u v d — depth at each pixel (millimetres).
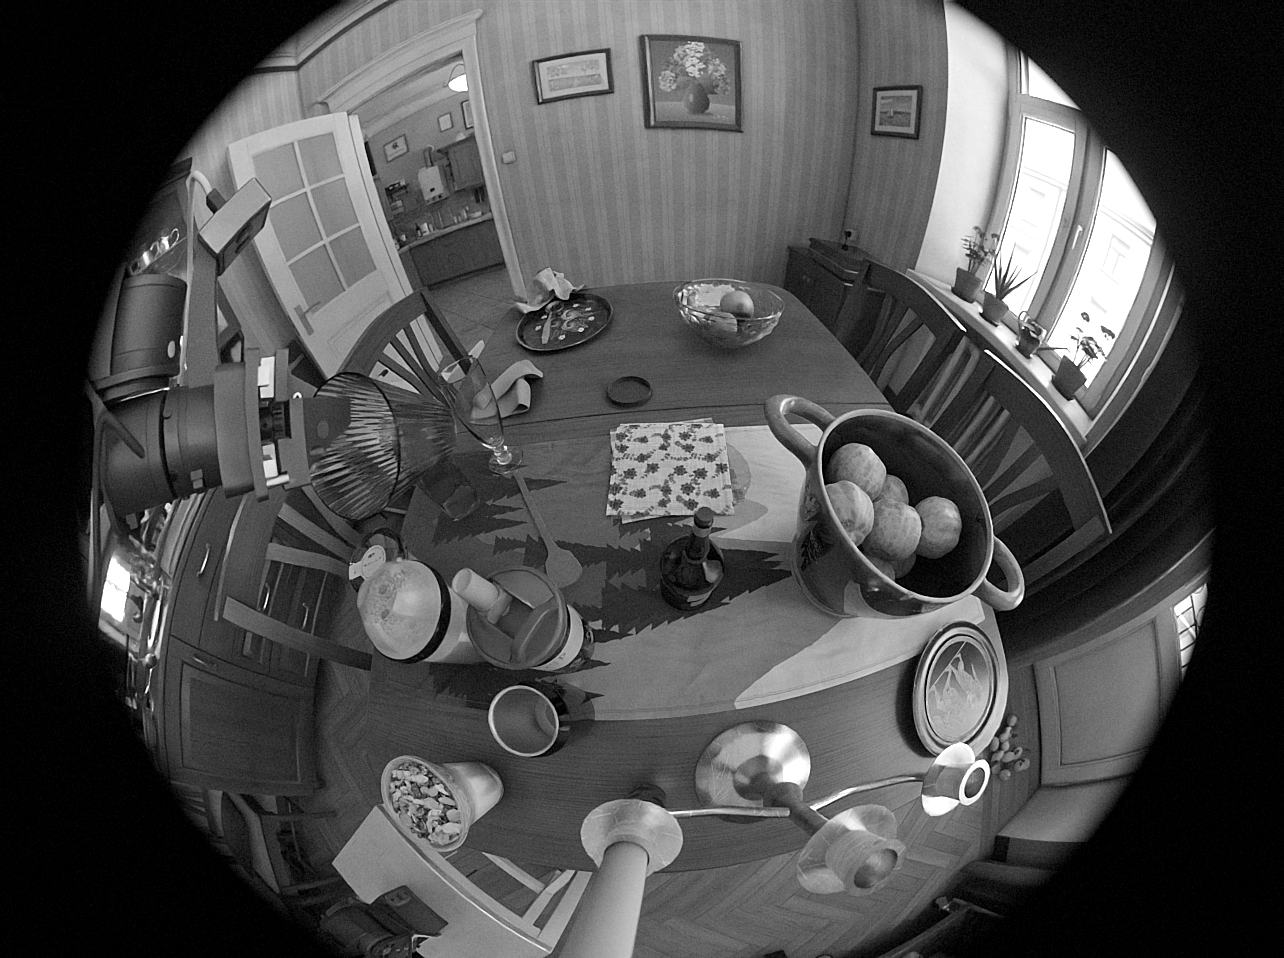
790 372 593
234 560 180
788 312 769
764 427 502
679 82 762
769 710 267
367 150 794
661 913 360
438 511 437
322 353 1073
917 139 527
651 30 464
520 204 1315
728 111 900
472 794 160
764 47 497
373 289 1303
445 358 2231
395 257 1437
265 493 75
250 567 208
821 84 632
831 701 261
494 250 3505
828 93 673
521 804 208
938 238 819
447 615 222
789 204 1358
